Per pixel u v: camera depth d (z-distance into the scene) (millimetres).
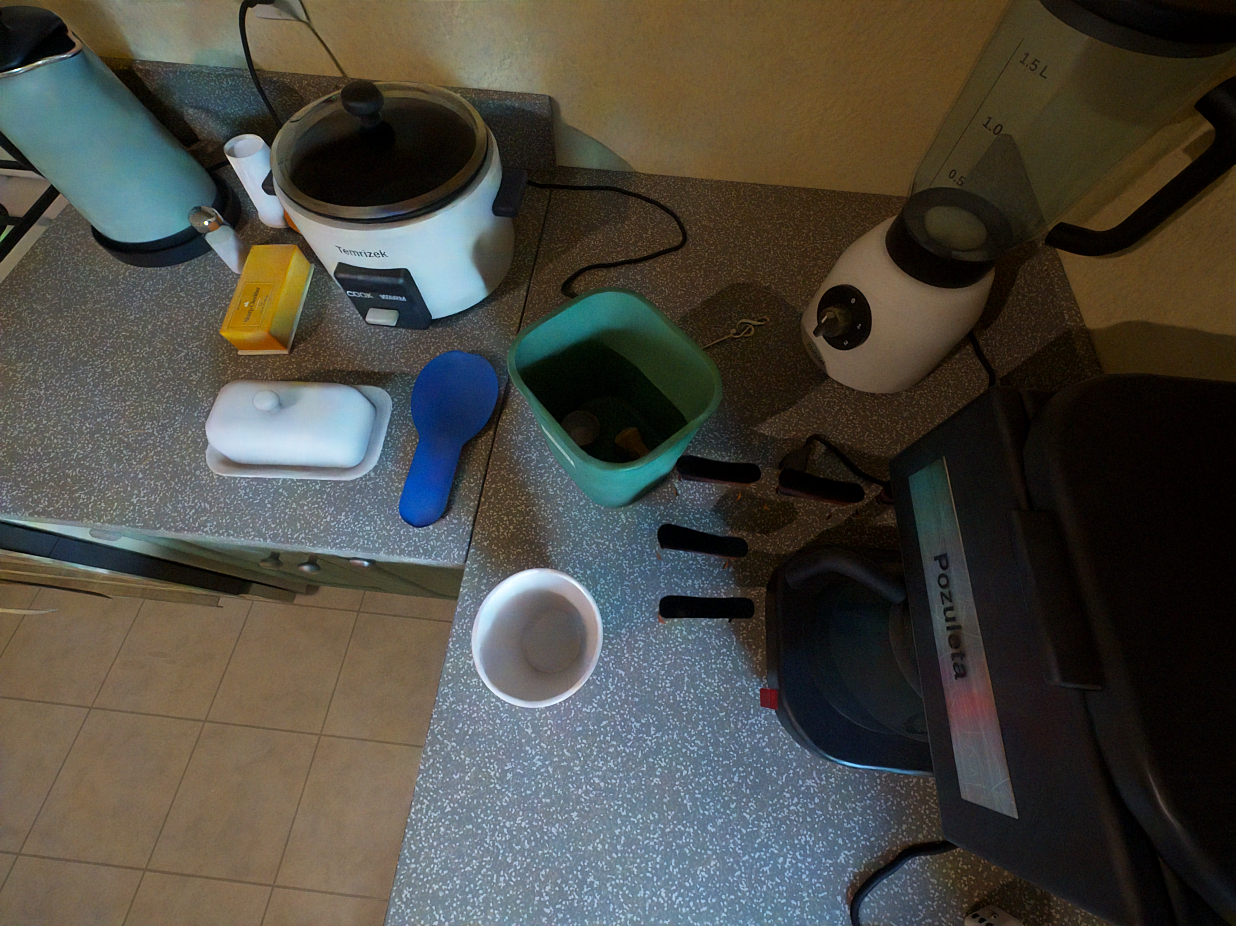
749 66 599
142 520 495
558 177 729
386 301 532
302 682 1250
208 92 677
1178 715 139
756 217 702
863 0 531
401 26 598
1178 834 130
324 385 499
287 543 489
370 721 1217
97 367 571
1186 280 417
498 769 412
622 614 467
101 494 506
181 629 1297
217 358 580
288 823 1127
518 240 672
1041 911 381
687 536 430
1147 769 135
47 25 481
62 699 1222
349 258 498
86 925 1045
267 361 579
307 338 595
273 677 1253
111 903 1061
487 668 346
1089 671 149
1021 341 563
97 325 596
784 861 390
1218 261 395
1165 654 146
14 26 471
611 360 509
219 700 1229
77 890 1068
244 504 505
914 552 250
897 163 688
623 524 505
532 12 571
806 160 698
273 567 720
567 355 469
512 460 532
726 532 504
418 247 492
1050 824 162
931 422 565
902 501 265
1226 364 383
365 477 520
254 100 680
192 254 637
